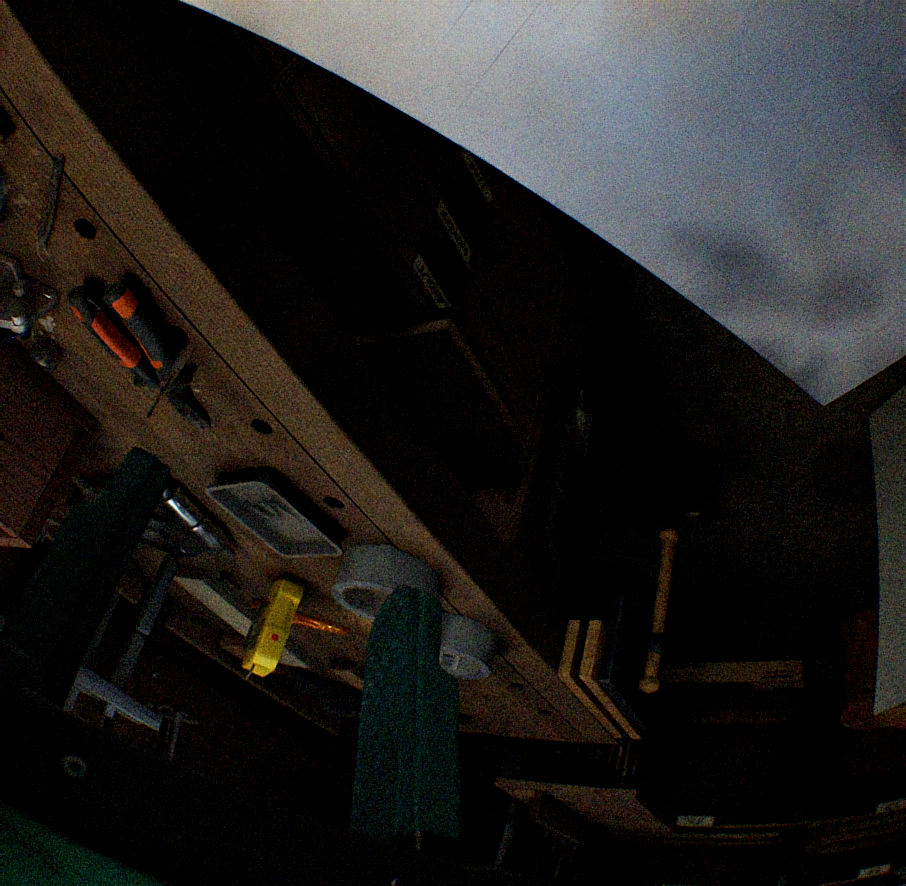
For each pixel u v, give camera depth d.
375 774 0.141
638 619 2.681
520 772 1.671
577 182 0.363
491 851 1.567
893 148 0.282
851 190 0.312
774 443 1.799
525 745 1.685
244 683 1.348
